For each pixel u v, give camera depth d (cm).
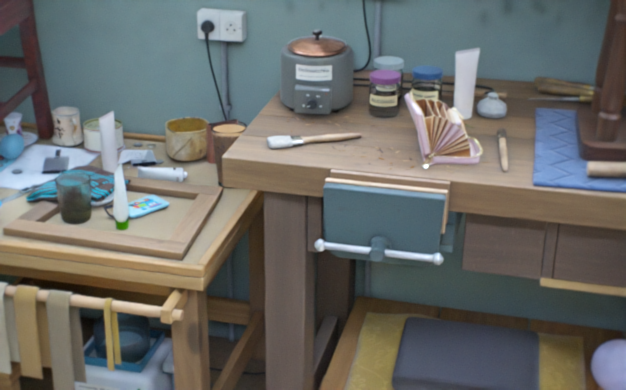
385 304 275.9
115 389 261.0
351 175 195.7
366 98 235.1
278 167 200.5
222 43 262.3
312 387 235.2
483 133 214.1
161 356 266.6
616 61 191.4
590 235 195.3
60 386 222.1
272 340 222.9
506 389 228.5
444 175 193.9
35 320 216.2
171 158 265.9
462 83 218.5
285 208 208.5
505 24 242.8
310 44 223.0
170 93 274.0
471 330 250.7
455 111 202.5
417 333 249.5
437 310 272.9
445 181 191.8
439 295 277.5
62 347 217.5
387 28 250.8
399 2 247.4
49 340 217.6
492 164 198.7
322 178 199.0
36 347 219.1
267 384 228.1
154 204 236.8
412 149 206.2
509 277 269.7
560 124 217.1
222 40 262.0
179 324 220.7
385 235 191.7
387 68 228.1
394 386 234.0
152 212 235.9
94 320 311.7
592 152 196.9
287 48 226.8
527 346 244.2
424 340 246.6
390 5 248.3
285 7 255.5
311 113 222.0
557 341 254.4
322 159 201.5
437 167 197.5
